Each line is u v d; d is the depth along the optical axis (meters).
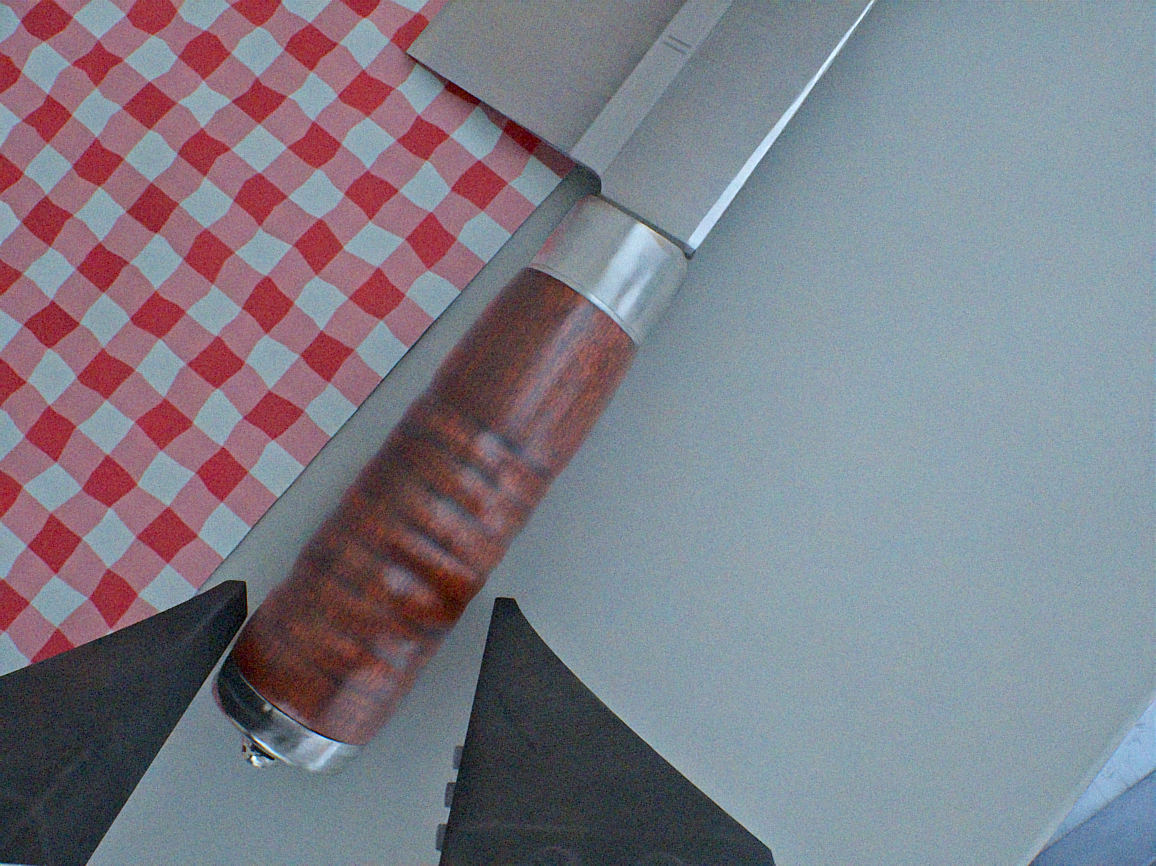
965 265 0.199
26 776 0.114
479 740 0.131
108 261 0.198
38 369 0.196
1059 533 0.191
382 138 0.202
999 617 0.189
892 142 0.202
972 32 0.205
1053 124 0.202
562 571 0.191
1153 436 0.194
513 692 0.145
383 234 0.198
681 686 0.188
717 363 0.196
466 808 0.115
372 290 0.196
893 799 0.185
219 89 0.202
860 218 0.200
